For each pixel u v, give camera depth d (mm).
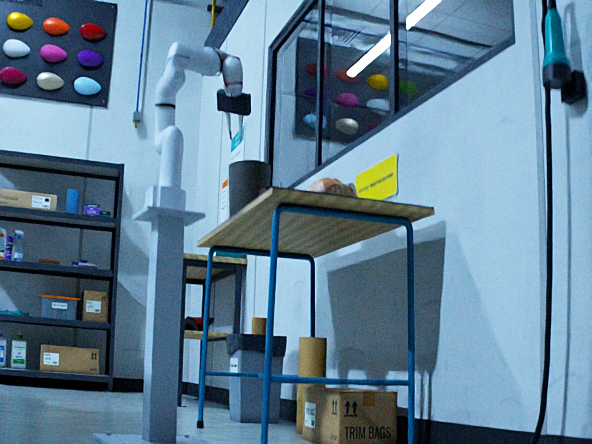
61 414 3406
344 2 5605
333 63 6771
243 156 5380
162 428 2424
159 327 2468
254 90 5260
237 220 2801
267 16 5095
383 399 2636
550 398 1948
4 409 3377
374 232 2937
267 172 3354
